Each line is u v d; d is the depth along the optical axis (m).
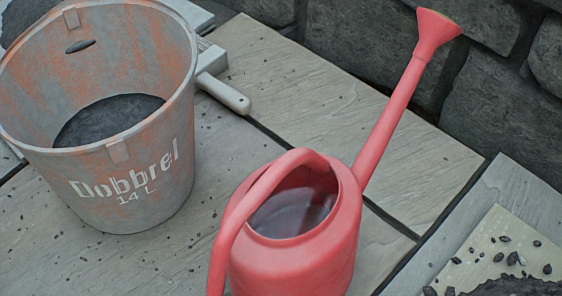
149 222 0.849
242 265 0.623
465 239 0.839
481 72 0.921
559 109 0.845
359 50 1.119
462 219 0.862
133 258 0.841
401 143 0.961
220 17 1.290
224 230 0.553
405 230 0.878
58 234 0.871
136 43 0.869
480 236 0.816
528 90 0.877
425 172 0.919
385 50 1.079
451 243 0.837
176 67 0.852
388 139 0.788
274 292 0.643
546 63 0.800
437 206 0.876
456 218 0.864
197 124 1.008
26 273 0.824
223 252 0.558
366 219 0.873
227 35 1.156
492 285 0.734
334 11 1.102
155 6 0.807
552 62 0.789
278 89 1.052
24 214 0.898
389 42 1.060
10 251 0.850
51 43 0.825
